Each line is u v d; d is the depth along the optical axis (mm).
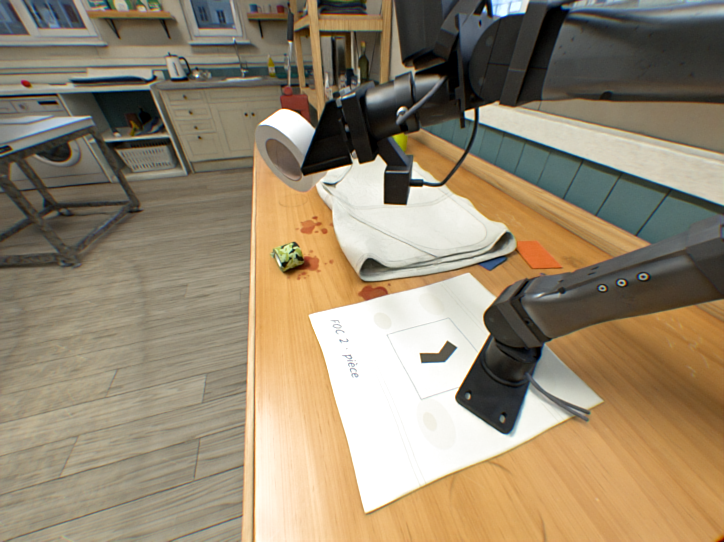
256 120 3147
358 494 307
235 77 3242
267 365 433
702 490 308
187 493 942
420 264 618
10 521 890
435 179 937
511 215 805
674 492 306
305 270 615
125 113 3239
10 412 1157
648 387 400
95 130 2120
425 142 1354
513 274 599
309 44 3320
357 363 433
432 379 411
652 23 168
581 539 278
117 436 1082
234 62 3214
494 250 654
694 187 503
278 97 3070
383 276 590
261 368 429
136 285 1770
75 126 1958
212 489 950
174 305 1629
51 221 2435
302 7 3103
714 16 152
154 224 2379
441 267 615
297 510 297
